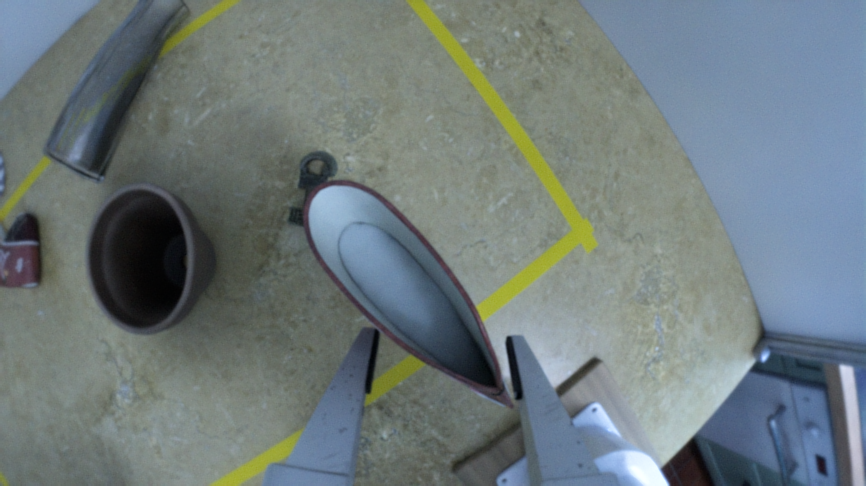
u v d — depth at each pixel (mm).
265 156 361
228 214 352
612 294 394
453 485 357
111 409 313
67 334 312
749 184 350
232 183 355
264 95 365
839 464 449
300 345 351
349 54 379
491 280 379
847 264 256
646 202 408
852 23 155
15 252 276
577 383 370
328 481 97
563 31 413
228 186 354
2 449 271
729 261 421
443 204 379
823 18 176
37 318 305
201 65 358
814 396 515
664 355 398
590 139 405
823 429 506
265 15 371
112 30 344
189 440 325
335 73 376
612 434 339
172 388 328
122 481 304
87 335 317
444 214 378
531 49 405
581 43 415
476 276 377
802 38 204
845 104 196
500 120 393
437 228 376
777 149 291
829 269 283
